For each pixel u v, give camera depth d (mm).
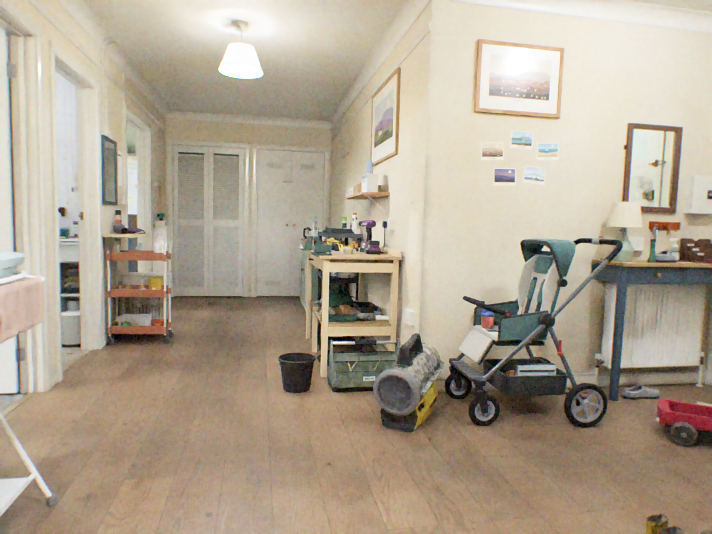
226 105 6177
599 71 3191
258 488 1970
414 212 3247
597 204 3276
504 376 2720
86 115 3806
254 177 6872
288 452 2289
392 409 2540
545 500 1941
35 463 2113
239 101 5954
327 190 7075
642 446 2459
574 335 3334
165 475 2049
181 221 6763
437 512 1839
